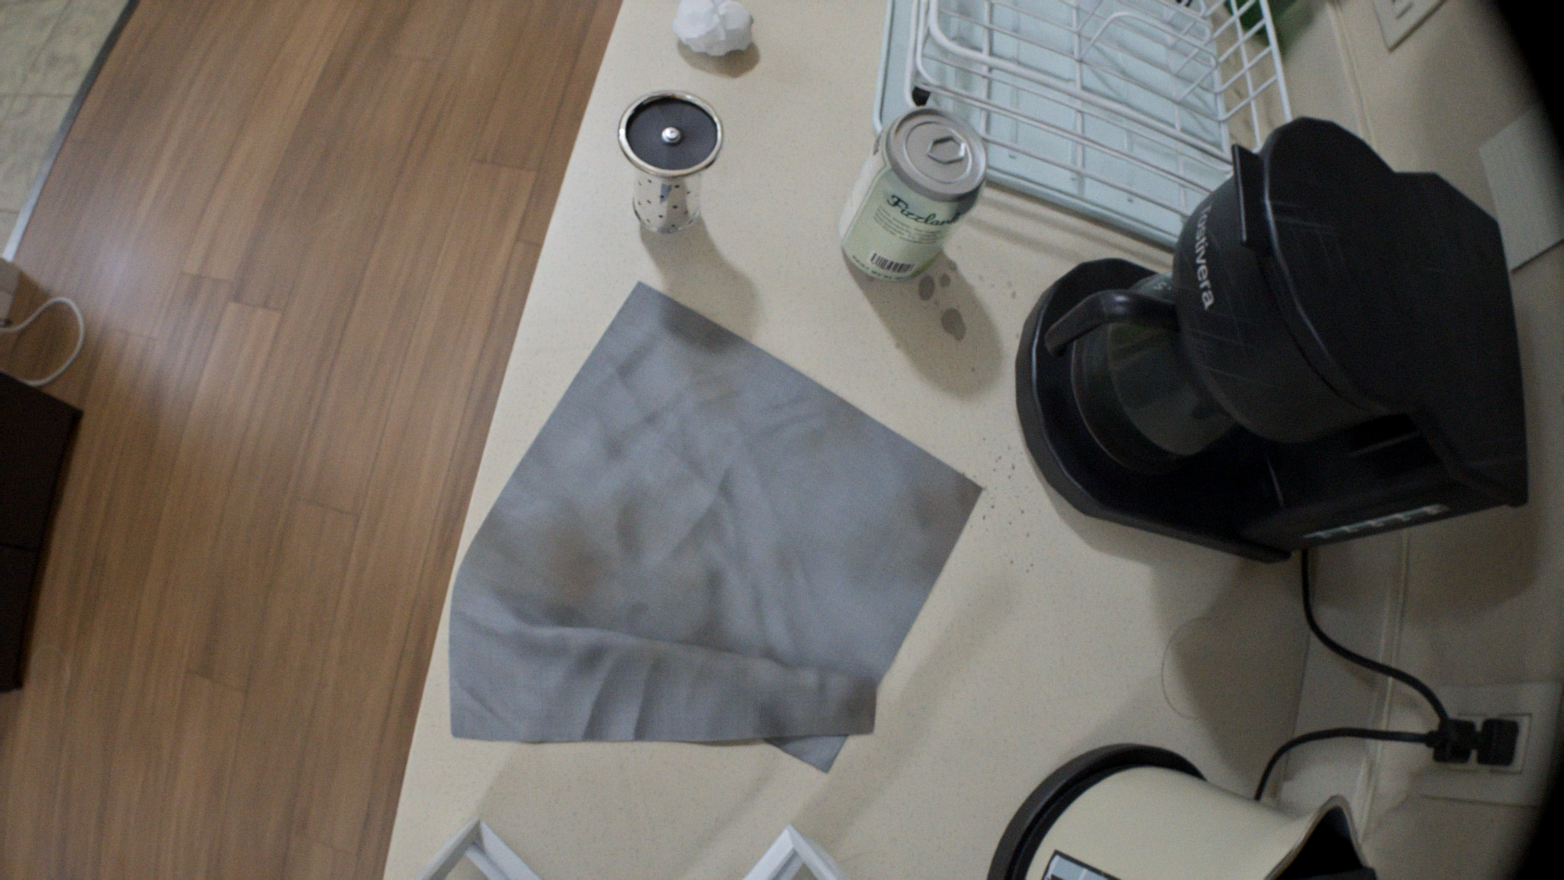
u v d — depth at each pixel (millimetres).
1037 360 497
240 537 1404
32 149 1560
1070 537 513
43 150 1559
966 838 477
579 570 506
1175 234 552
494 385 1458
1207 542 489
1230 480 484
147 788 1315
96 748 1325
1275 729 487
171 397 1450
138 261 1502
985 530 513
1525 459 257
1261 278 289
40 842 1282
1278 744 484
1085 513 503
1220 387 343
